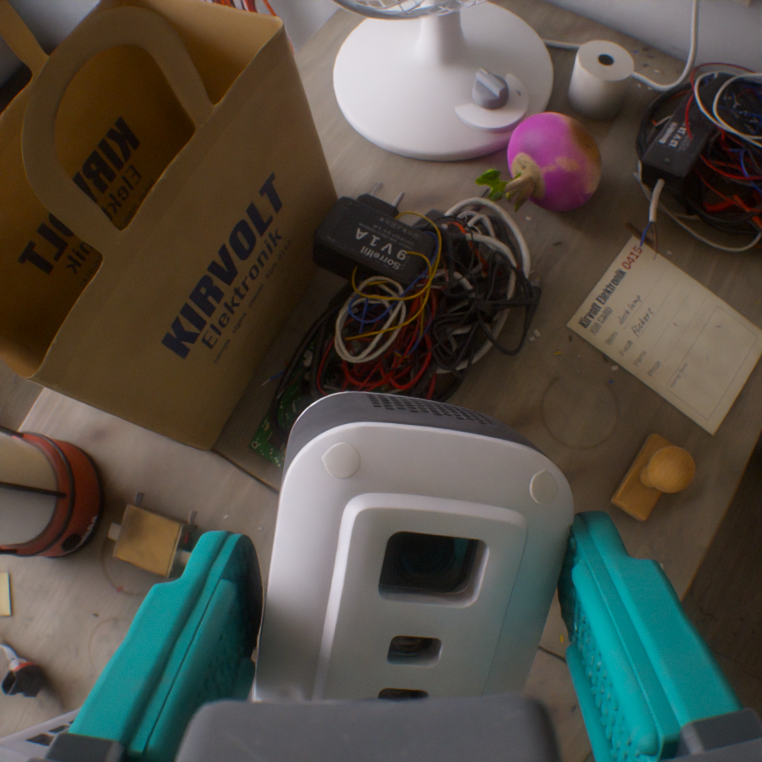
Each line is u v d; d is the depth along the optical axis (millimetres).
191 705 90
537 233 509
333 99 562
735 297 481
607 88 490
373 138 535
